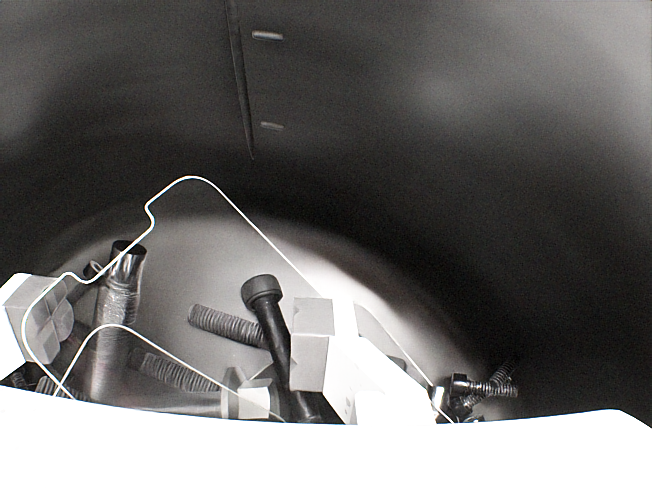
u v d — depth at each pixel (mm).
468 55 64
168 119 100
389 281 151
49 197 112
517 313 120
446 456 53
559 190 78
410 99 80
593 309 91
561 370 113
